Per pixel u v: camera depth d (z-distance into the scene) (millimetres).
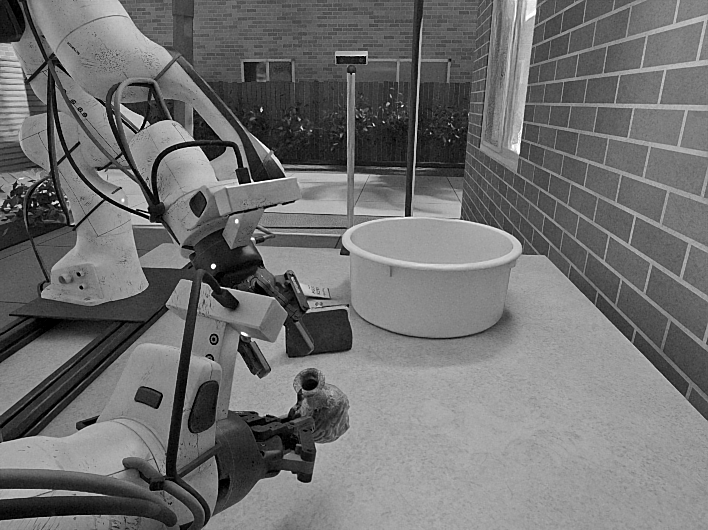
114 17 575
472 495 558
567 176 1626
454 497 555
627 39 1207
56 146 874
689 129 928
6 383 765
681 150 954
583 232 1464
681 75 960
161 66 596
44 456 215
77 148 882
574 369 826
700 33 898
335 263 1357
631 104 1177
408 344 909
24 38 709
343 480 580
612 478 582
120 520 228
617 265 1223
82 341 905
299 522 520
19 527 185
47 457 215
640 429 671
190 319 260
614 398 744
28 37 649
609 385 778
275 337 324
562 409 717
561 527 514
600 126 1363
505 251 1056
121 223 967
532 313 1046
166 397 280
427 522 521
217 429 321
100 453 240
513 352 882
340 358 857
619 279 1209
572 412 710
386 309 936
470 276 881
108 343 819
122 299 987
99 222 935
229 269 517
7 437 591
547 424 683
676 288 954
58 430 658
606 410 714
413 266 859
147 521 241
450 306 897
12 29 603
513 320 1012
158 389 284
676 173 970
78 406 711
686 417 697
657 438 653
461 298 894
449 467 602
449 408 719
